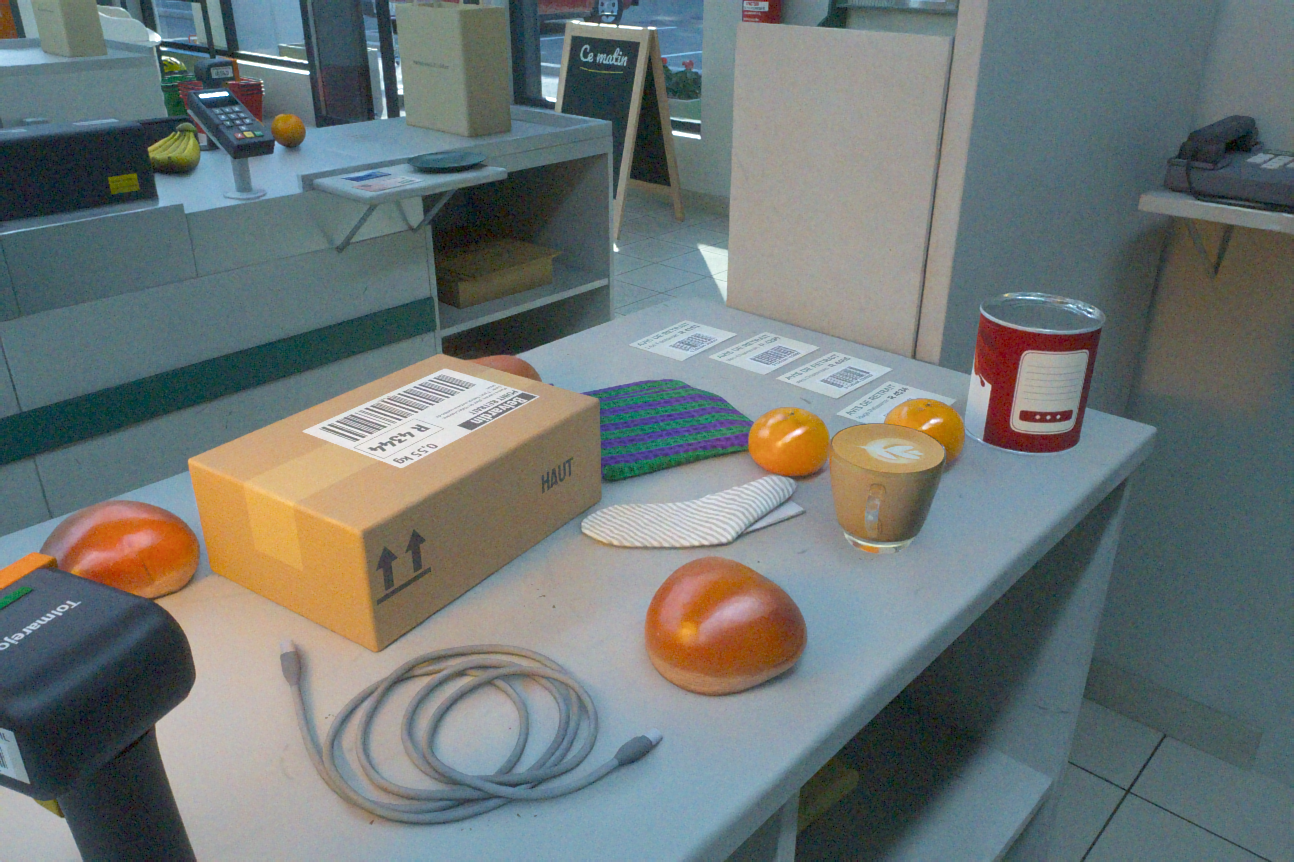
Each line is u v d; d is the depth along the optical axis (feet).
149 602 1.270
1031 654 3.650
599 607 2.316
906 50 3.420
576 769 1.870
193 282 6.413
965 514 2.695
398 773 1.860
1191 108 5.030
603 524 2.605
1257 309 5.278
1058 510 2.718
